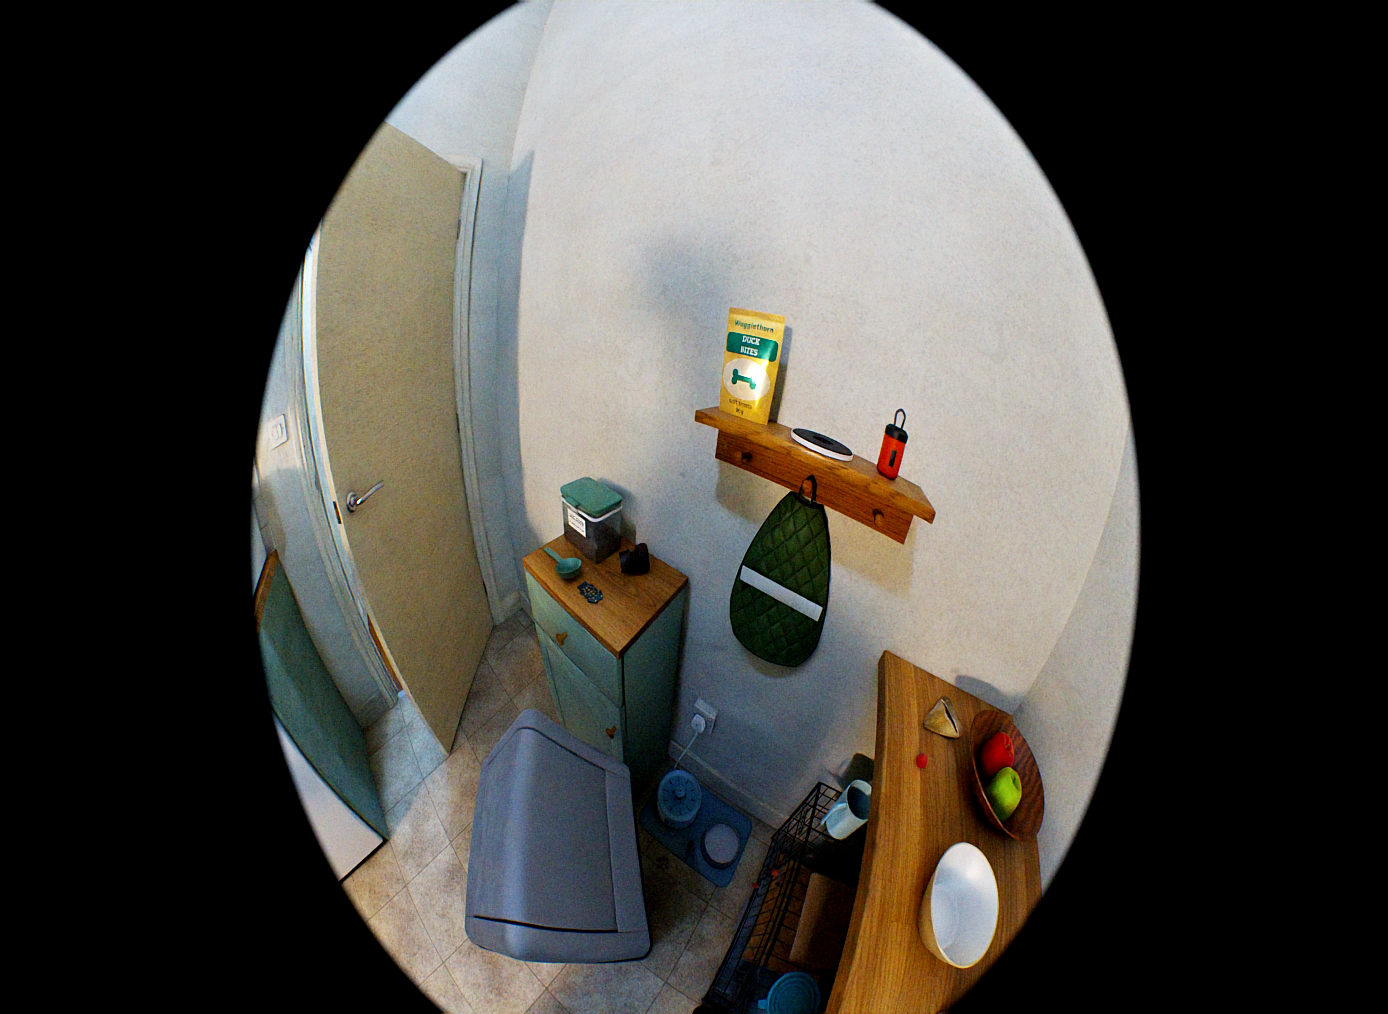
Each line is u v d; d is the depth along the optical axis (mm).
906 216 315
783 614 639
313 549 463
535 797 333
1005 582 381
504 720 1131
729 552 746
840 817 563
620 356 749
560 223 715
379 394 521
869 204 345
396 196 314
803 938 375
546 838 305
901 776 346
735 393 538
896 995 101
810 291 468
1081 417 192
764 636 674
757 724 873
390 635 621
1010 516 352
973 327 313
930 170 246
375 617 550
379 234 315
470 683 1181
